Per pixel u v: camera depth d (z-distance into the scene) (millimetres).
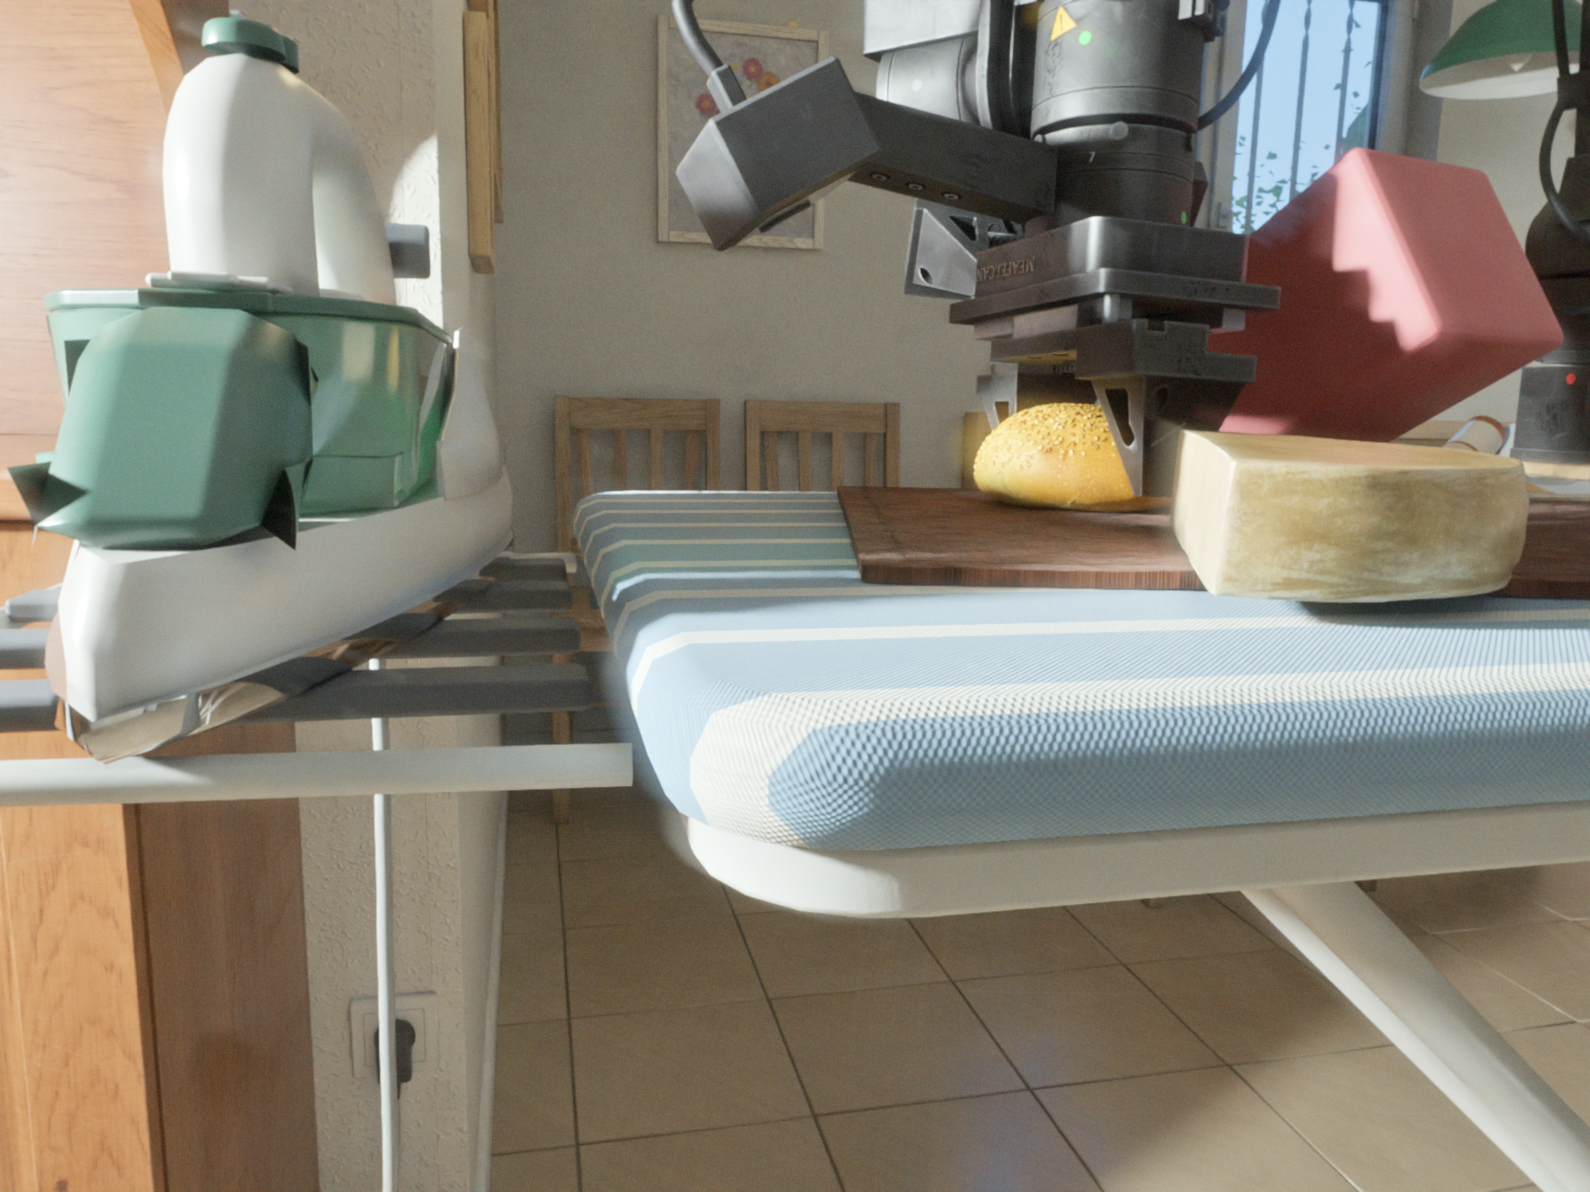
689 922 2062
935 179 383
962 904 170
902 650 194
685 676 178
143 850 652
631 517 398
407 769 198
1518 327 404
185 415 212
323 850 1093
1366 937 366
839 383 3034
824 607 233
